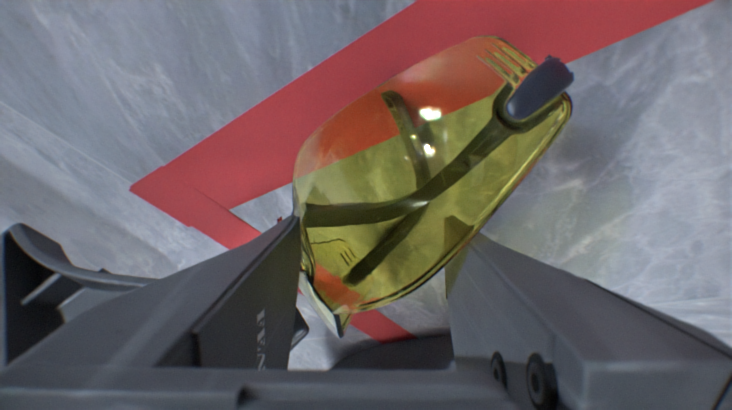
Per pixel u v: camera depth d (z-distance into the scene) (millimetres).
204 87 159
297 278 127
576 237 180
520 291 76
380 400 51
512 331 76
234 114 167
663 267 184
